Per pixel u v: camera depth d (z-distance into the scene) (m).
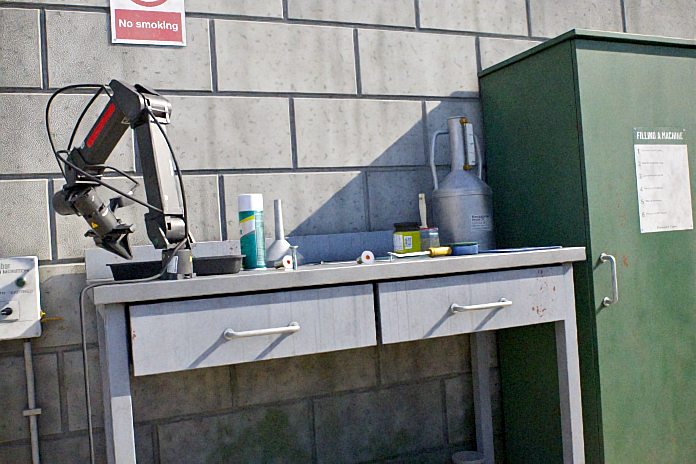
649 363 1.864
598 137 1.825
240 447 1.895
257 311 1.408
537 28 2.359
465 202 1.938
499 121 2.145
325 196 2.026
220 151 1.908
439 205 1.980
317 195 2.016
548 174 1.942
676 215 1.926
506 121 2.112
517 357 2.125
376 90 2.105
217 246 1.855
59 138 1.745
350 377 2.032
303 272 1.436
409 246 1.777
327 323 1.467
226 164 1.913
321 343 1.460
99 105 1.787
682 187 1.941
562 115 1.873
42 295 1.714
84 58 1.777
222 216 1.909
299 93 2.010
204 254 1.841
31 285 1.636
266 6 1.979
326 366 2.004
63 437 1.724
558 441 1.961
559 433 1.955
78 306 1.746
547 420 2.003
